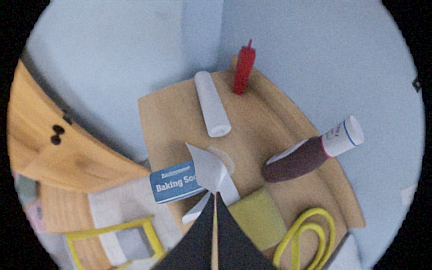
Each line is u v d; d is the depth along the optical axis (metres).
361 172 0.156
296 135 0.342
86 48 0.202
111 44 0.266
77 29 0.124
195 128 0.339
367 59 0.084
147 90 0.544
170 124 0.340
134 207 0.800
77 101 0.306
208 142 0.320
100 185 0.689
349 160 0.195
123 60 0.350
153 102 0.382
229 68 0.571
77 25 0.114
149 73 0.477
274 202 0.231
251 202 0.224
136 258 0.399
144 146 0.905
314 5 0.117
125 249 0.418
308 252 0.151
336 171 0.222
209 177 0.131
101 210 0.687
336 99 0.198
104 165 0.530
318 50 0.185
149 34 0.332
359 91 0.132
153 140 0.309
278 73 0.338
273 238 0.175
